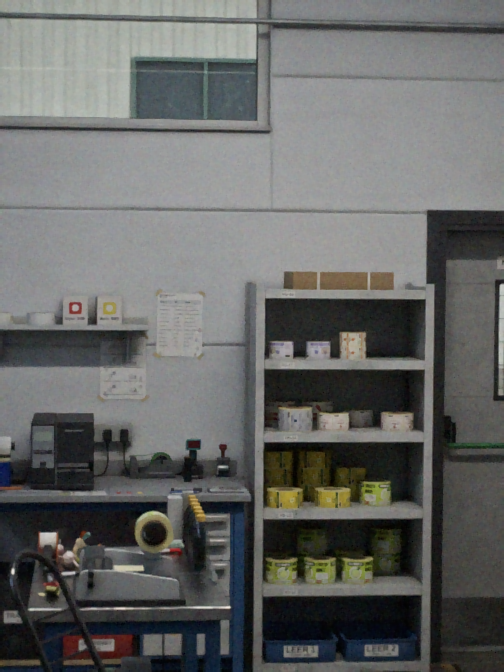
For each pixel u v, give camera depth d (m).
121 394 7.665
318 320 7.724
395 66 7.732
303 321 7.717
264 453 7.561
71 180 7.605
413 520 7.625
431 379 7.305
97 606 4.916
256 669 7.279
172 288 7.671
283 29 7.674
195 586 5.242
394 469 7.787
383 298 7.271
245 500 7.043
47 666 4.312
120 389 7.664
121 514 7.689
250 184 7.687
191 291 7.680
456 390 8.028
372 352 7.755
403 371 7.773
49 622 4.897
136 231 7.644
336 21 7.654
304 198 7.715
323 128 7.710
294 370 7.722
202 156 7.660
